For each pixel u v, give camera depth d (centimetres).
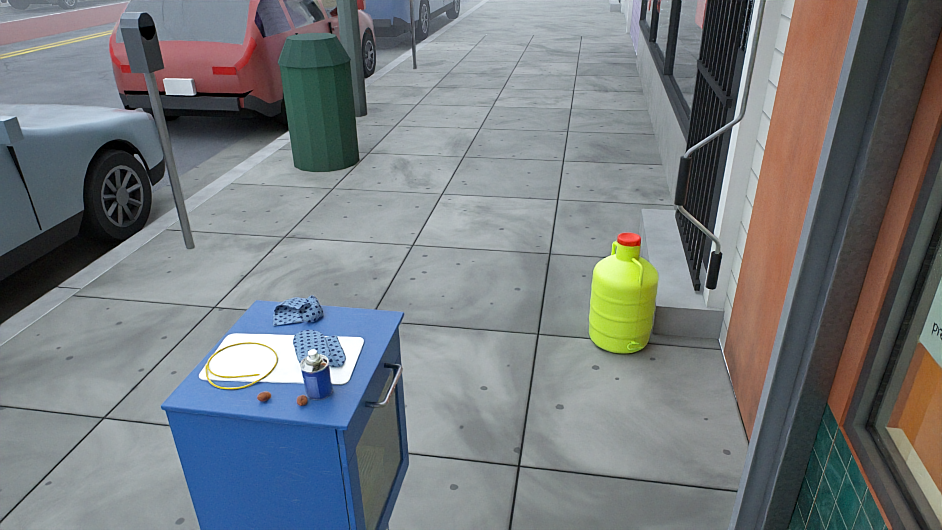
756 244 267.6
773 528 209.2
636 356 310.7
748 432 260.5
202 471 138.1
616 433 264.1
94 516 230.8
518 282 376.8
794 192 224.7
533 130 654.8
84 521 228.9
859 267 164.5
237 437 131.4
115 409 282.4
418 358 312.1
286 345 147.1
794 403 187.1
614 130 649.4
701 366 302.9
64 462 254.6
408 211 473.3
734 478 241.8
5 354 320.6
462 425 269.8
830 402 182.0
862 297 166.5
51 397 290.3
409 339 326.6
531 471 246.5
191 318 347.6
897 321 154.1
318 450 129.1
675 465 248.0
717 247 166.5
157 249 423.5
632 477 243.2
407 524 225.6
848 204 159.1
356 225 452.6
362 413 136.7
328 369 128.9
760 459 202.9
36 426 273.4
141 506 234.5
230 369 139.4
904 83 143.6
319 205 486.3
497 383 294.1
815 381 181.8
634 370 301.0
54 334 335.9
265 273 391.6
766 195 258.1
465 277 383.2
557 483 241.0
